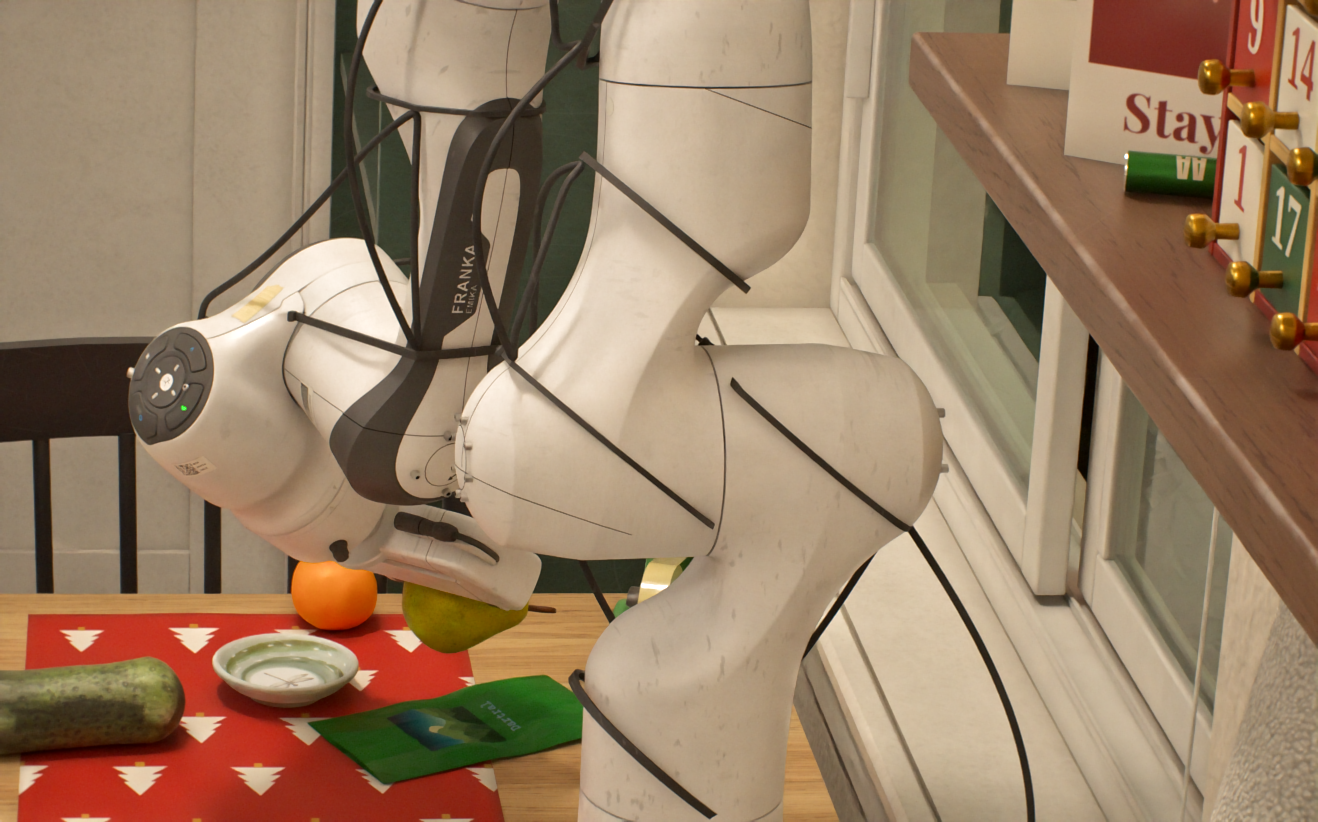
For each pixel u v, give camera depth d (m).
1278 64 1.231
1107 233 1.325
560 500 1.987
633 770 2.058
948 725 2.465
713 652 2.038
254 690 2.534
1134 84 1.398
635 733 2.051
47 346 2.841
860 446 2.013
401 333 2.207
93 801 2.412
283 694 2.532
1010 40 1.505
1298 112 1.211
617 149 1.992
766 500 2.007
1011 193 1.406
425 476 2.231
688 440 1.992
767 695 2.054
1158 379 1.206
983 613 2.644
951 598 2.101
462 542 2.361
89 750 2.483
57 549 4.174
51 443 4.133
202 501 4.167
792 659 2.059
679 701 2.038
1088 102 1.408
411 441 2.216
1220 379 1.184
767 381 2.015
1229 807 1.393
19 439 2.857
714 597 2.056
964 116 1.484
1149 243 1.316
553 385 1.989
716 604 2.051
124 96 4.018
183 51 4.010
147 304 4.096
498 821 2.416
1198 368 1.193
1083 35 1.401
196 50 4.003
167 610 2.709
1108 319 1.267
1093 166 1.404
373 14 2.096
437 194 2.167
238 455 2.270
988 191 1.443
